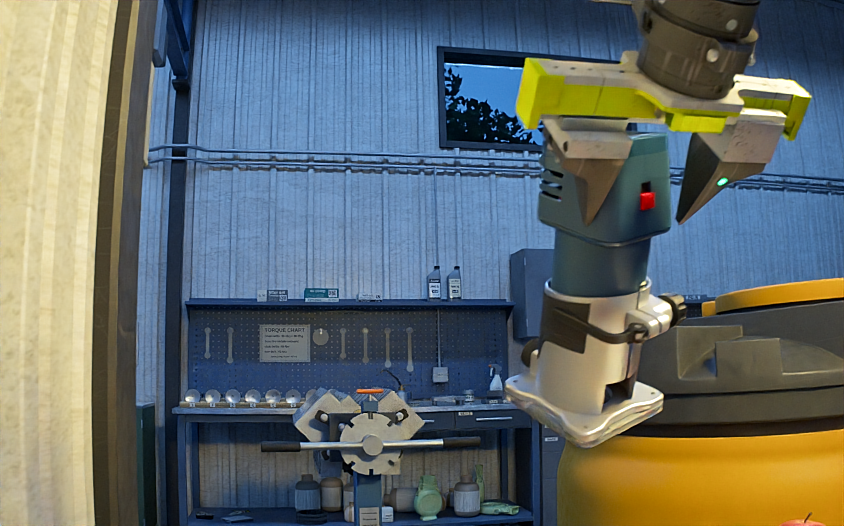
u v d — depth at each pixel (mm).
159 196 4937
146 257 4877
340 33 5351
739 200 5678
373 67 5344
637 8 414
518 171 5365
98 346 588
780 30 6067
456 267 5020
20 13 380
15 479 351
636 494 1305
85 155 554
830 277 5751
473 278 5225
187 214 4971
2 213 366
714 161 422
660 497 1263
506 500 4903
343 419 2381
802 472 1138
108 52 591
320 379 4901
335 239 5107
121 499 590
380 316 5031
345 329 4979
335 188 5161
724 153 411
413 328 5055
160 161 4974
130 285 657
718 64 347
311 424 2441
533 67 374
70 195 522
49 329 454
